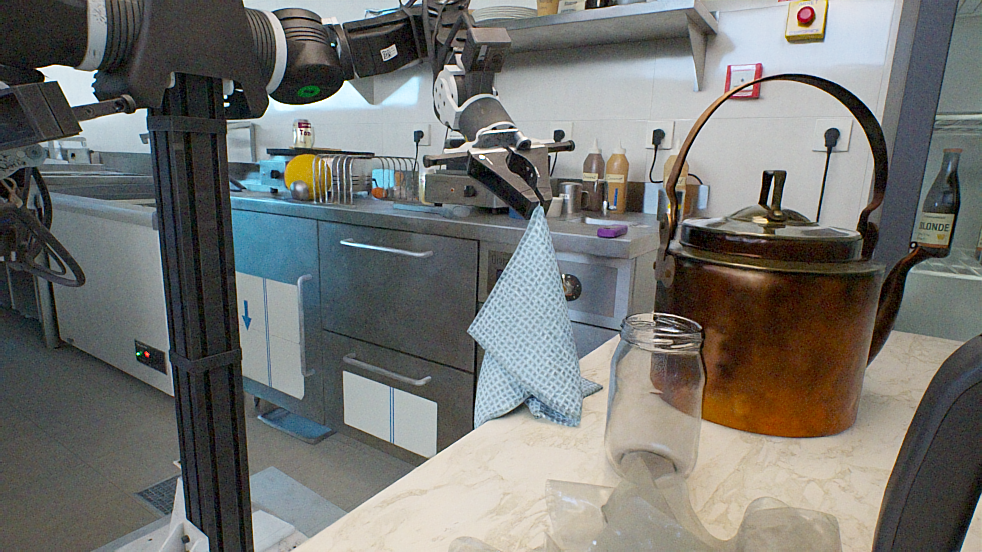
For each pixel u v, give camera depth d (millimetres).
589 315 1166
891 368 677
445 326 1396
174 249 623
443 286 1378
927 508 174
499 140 561
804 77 509
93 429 2001
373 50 723
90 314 2489
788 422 483
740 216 537
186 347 652
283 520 825
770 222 510
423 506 373
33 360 2629
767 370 478
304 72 680
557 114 1880
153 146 616
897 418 536
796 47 1462
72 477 1704
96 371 2526
